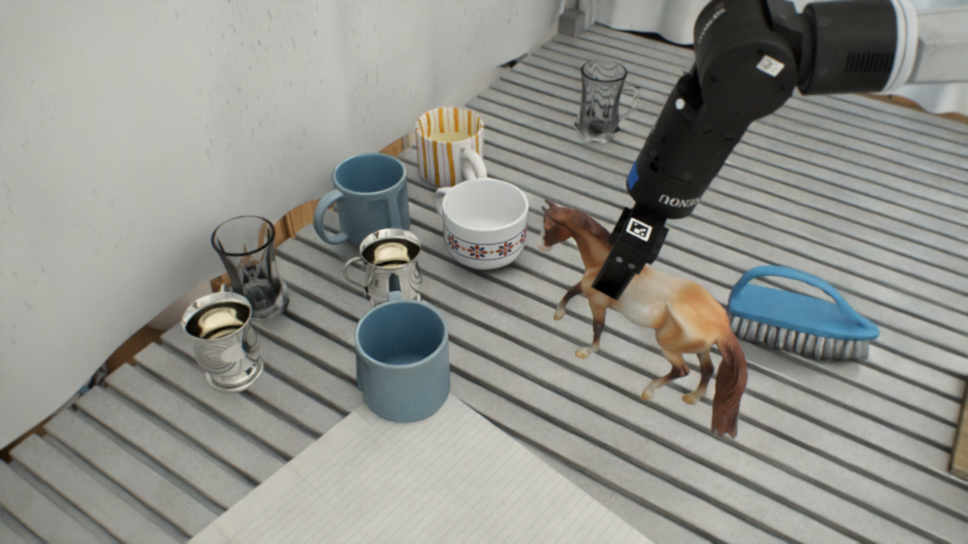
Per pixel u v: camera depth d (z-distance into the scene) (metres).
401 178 0.888
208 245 0.858
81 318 0.747
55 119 0.657
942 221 0.984
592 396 0.764
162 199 0.787
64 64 0.644
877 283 0.903
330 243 0.904
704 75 0.466
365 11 0.951
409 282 0.809
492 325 0.837
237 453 0.710
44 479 0.687
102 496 0.675
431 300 0.871
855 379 0.785
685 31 1.343
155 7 0.685
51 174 0.672
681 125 0.512
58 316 0.718
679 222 0.976
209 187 0.820
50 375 0.726
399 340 0.770
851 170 1.068
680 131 0.514
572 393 0.768
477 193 0.928
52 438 0.734
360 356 0.702
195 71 0.747
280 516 0.662
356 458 0.707
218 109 0.795
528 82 1.247
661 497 0.680
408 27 1.025
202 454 0.722
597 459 0.709
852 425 0.741
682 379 0.782
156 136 0.747
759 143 1.118
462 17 1.152
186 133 0.769
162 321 1.152
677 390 0.784
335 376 0.782
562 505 0.673
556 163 1.073
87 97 0.673
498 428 0.734
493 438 0.725
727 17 0.474
